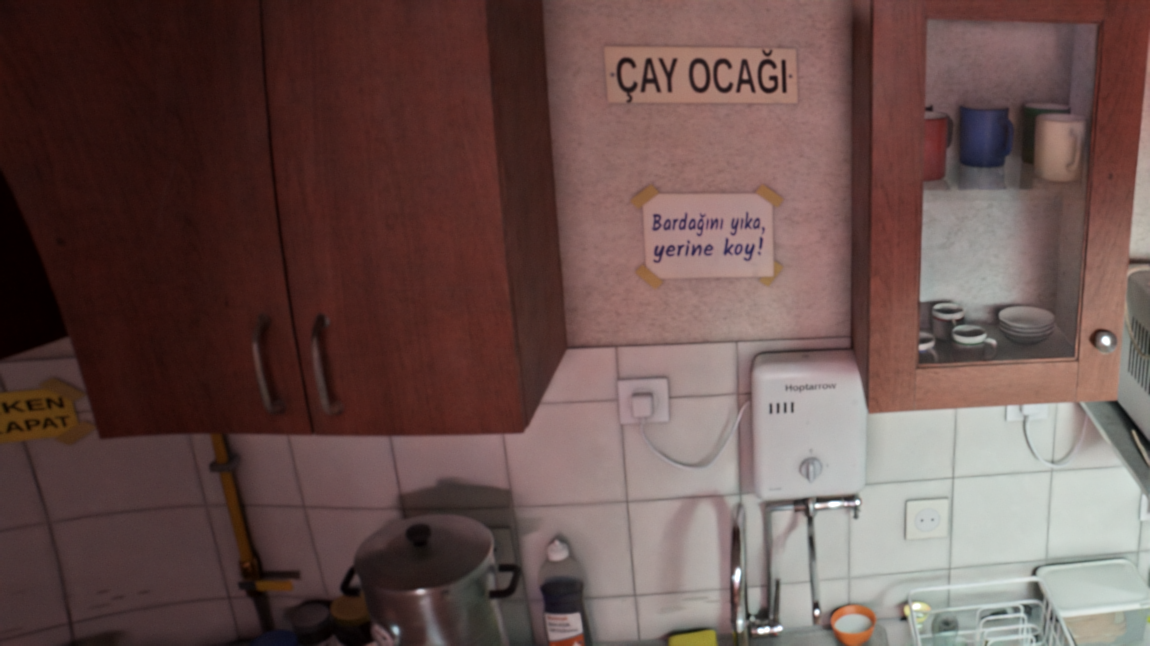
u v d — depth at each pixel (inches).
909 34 50.94
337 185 46.80
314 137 45.90
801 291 66.72
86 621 61.77
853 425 66.35
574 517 67.40
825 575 72.93
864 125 55.43
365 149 46.68
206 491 60.92
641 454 67.18
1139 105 54.79
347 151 46.49
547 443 65.53
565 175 61.30
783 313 66.88
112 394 46.71
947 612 76.17
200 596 62.82
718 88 61.69
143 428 47.49
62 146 43.20
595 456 66.51
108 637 62.36
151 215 44.76
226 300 46.80
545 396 64.61
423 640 51.66
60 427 57.85
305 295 47.82
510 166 50.64
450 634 52.45
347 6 44.64
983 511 74.35
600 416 65.81
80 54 42.31
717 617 71.97
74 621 61.63
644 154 61.99
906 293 54.92
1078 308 57.71
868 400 56.38
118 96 43.02
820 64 62.76
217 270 46.29
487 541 56.05
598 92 60.36
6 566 59.86
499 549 66.48
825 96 63.39
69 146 43.25
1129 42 53.64
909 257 54.36
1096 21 53.07
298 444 61.65
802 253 65.98
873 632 73.35
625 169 61.99
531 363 54.37
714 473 68.73
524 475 65.79
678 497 68.65
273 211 46.30
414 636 51.45
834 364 65.24
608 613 70.00
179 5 42.52
